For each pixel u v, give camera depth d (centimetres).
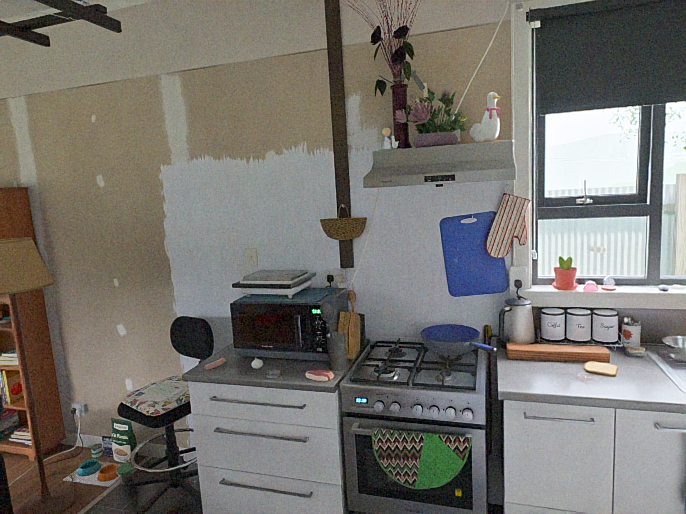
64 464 312.7
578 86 205.8
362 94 237.5
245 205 267.0
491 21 214.9
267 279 233.3
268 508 221.2
